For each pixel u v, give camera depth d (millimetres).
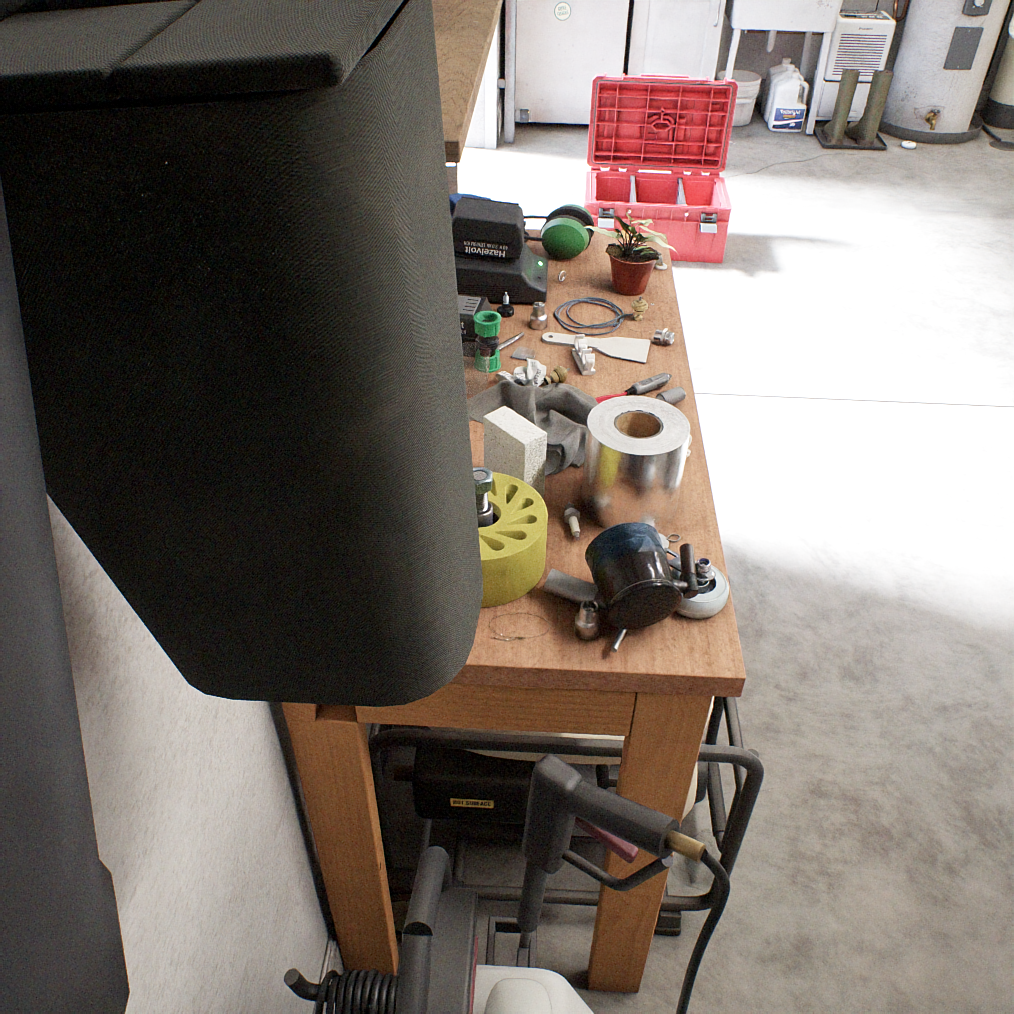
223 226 329
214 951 957
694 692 1058
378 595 484
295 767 1257
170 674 807
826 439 2862
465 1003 900
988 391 3090
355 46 301
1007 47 5012
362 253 351
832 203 4304
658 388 1490
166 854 817
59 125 308
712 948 1658
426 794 1483
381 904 1432
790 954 1653
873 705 2081
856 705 2080
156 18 337
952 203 4332
